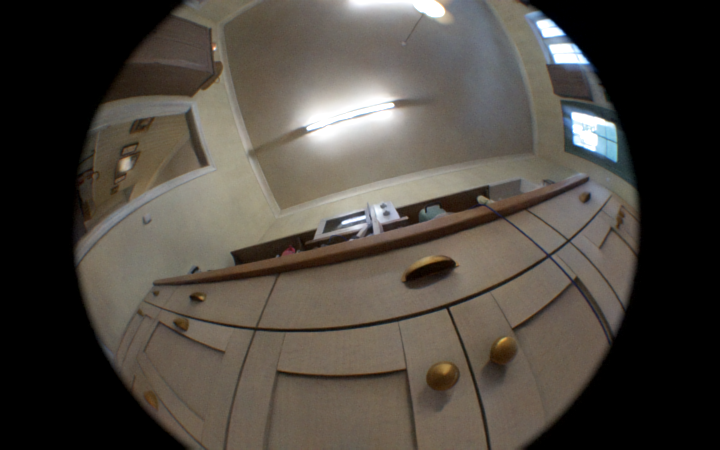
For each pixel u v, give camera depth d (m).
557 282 0.123
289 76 1.653
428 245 0.318
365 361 0.163
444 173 2.287
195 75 0.673
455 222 0.321
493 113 1.805
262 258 1.496
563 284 0.113
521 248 0.214
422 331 0.178
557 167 1.390
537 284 0.146
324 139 2.154
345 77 1.714
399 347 0.169
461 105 1.827
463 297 0.197
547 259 0.164
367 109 1.884
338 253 0.353
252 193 2.153
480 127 1.964
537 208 0.272
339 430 0.087
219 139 1.538
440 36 1.230
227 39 1.030
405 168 2.363
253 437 0.056
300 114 1.959
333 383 0.148
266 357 0.184
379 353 0.169
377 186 2.460
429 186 2.018
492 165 2.126
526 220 0.261
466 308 0.180
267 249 1.440
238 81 1.564
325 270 0.343
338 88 1.796
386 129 2.090
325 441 0.072
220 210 1.505
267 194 2.488
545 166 1.552
